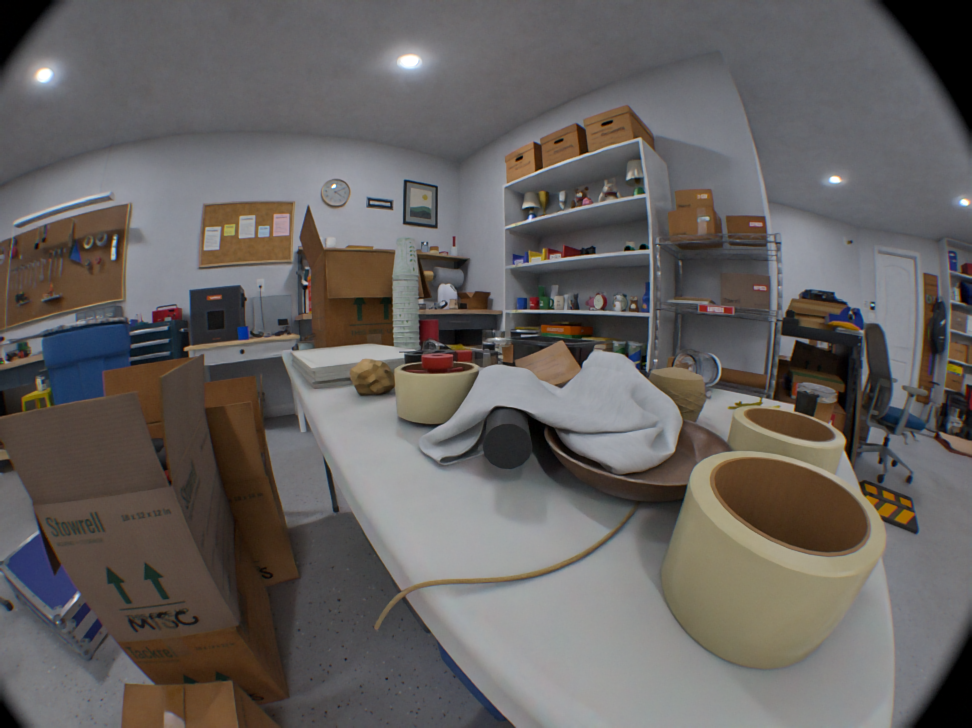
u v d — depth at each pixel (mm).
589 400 266
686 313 1588
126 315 1613
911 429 596
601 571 119
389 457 242
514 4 917
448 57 1442
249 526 759
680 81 1134
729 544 68
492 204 2895
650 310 1448
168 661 269
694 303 1259
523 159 1957
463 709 481
